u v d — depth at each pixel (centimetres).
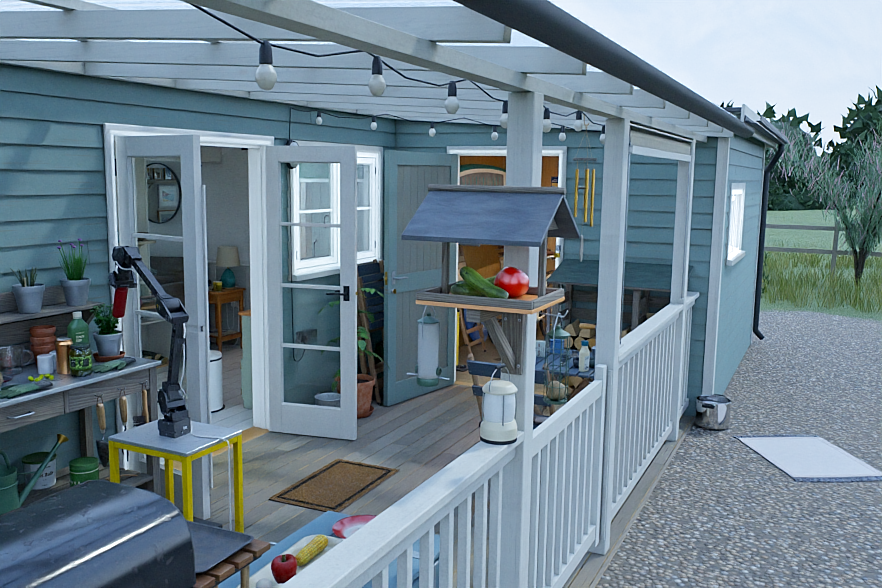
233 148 818.8
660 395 508.6
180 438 341.1
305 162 532.2
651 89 279.7
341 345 541.2
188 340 409.7
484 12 151.3
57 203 400.7
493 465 252.0
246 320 610.1
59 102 397.6
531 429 274.0
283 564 246.8
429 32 188.2
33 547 158.9
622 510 441.3
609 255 369.6
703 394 612.1
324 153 526.2
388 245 610.8
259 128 534.9
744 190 706.0
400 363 638.0
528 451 272.9
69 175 406.0
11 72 373.5
